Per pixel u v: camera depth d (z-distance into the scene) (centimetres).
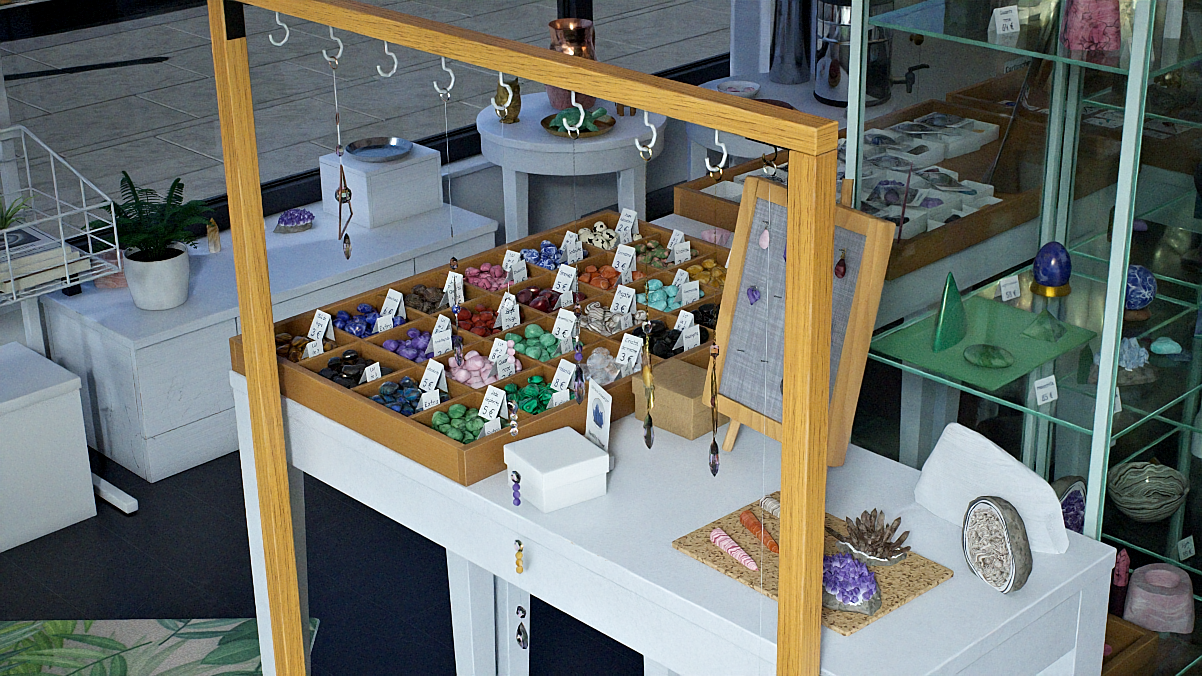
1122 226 180.4
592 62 154.9
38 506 342.8
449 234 401.5
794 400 146.3
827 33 441.7
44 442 340.0
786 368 145.9
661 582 174.0
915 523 183.6
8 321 374.6
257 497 225.1
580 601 183.5
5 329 374.6
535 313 226.1
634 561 177.7
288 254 391.9
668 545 180.4
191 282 377.9
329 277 379.8
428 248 396.7
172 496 358.7
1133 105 175.7
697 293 229.0
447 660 304.2
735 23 498.3
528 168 412.0
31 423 337.0
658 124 419.2
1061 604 174.1
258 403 208.0
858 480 192.1
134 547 340.7
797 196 139.8
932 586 172.0
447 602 320.9
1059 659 180.4
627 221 252.7
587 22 430.1
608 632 181.6
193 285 376.4
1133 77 174.9
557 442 191.0
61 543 342.6
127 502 351.3
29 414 336.2
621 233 247.2
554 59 156.0
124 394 360.9
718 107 143.1
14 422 334.4
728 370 194.5
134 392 357.6
